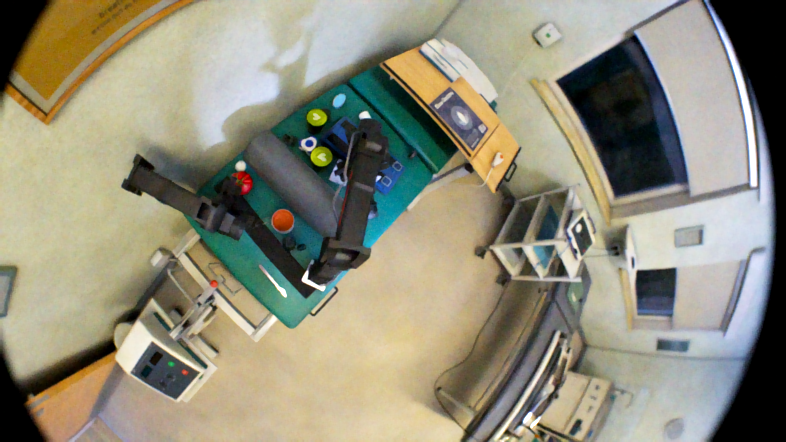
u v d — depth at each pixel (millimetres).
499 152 990
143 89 299
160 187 373
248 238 788
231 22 362
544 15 796
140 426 720
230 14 337
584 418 1486
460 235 1899
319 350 1396
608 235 1454
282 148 740
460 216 1925
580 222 1220
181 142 566
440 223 1843
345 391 1403
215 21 322
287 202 775
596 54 810
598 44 680
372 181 478
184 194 409
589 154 1340
